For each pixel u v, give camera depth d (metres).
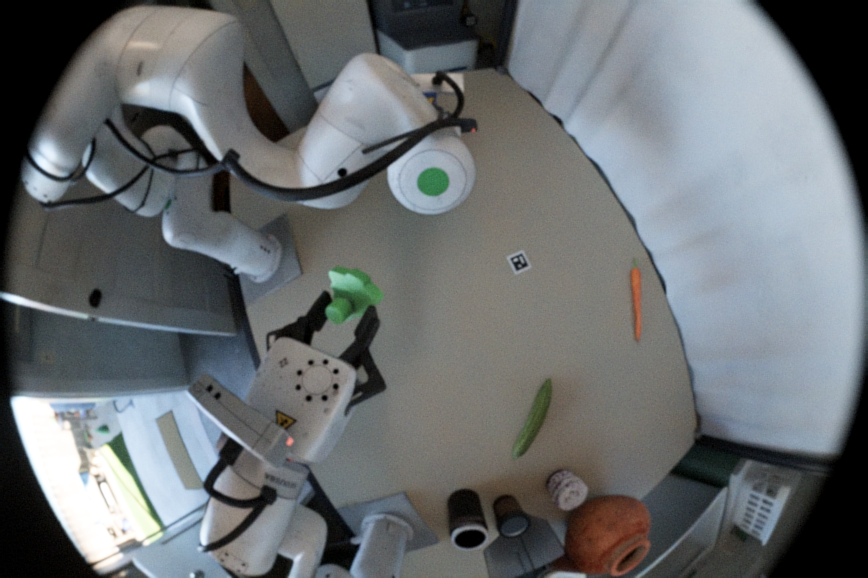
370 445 0.489
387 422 0.498
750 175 0.171
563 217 0.576
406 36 0.633
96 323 0.500
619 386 0.503
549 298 0.542
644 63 0.257
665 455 0.457
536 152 0.612
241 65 0.102
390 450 0.487
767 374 0.210
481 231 0.568
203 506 0.807
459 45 0.658
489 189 0.588
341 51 0.710
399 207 0.580
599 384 0.506
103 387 0.436
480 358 0.521
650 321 0.529
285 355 0.212
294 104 0.960
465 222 0.572
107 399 0.477
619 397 0.498
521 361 0.519
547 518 0.445
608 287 0.545
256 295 0.531
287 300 0.544
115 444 0.953
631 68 0.300
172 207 0.238
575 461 0.473
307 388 0.194
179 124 1.055
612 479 0.457
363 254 0.561
